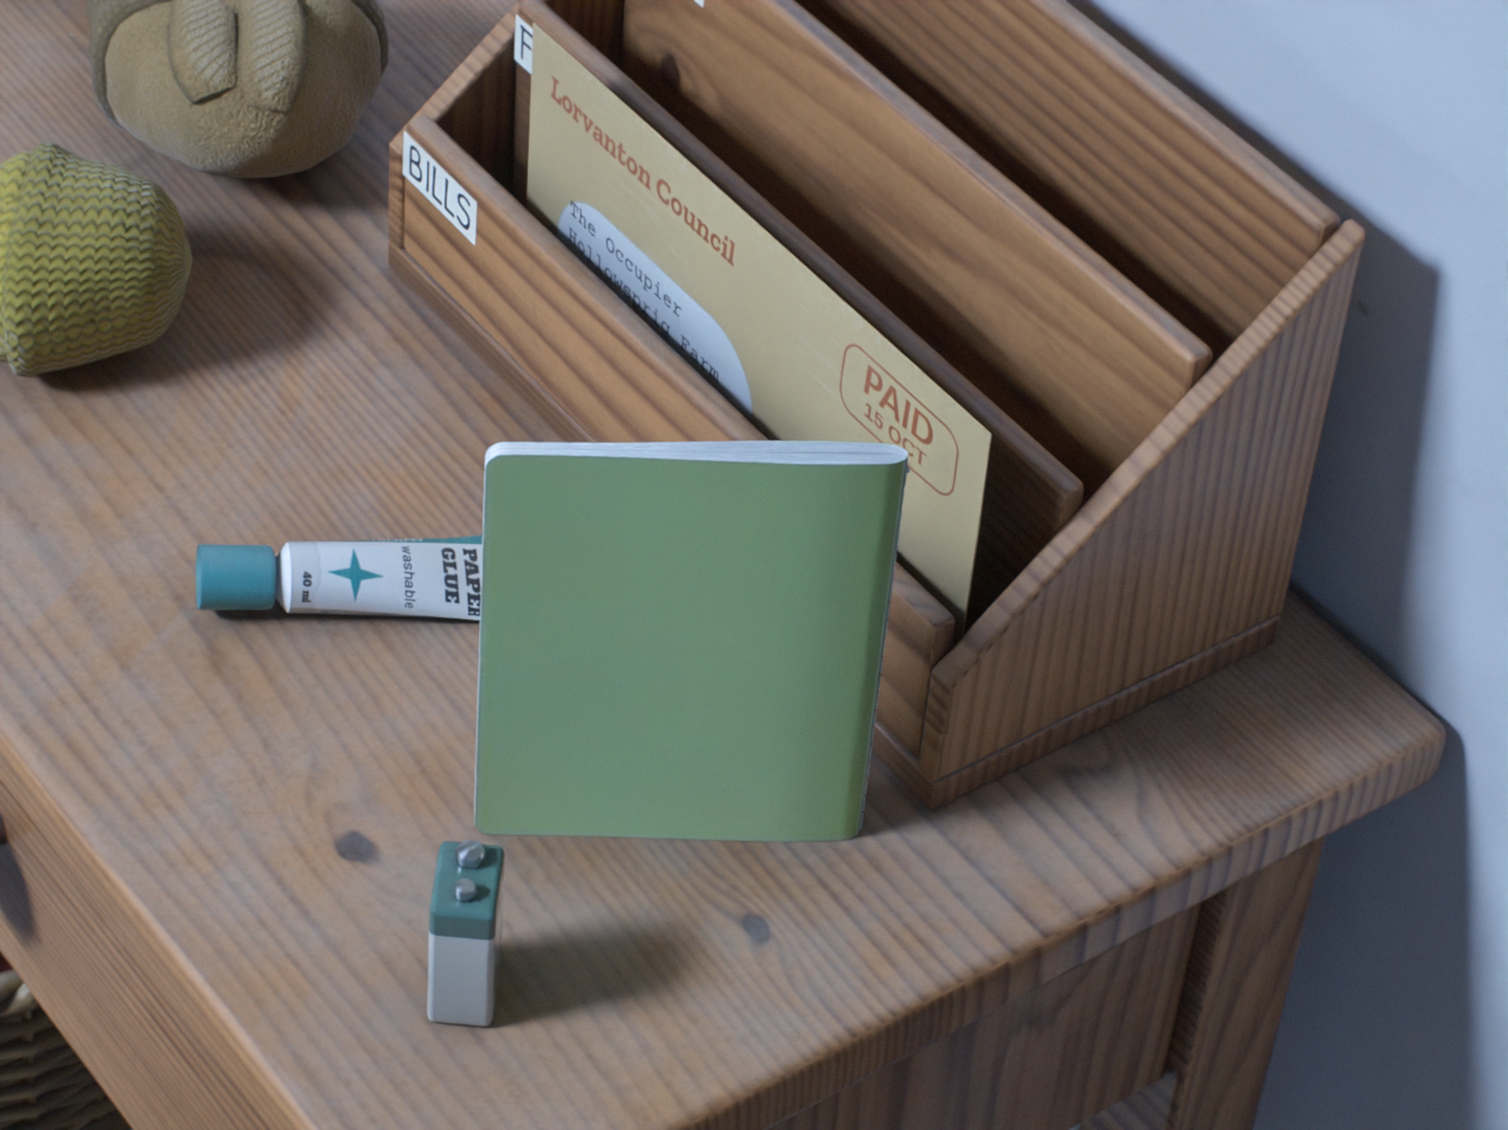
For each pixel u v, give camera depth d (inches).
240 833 42.22
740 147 47.77
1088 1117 47.53
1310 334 42.00
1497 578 43.47
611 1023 40.59
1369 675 45.30
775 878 42.28
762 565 39.89
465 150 48.81
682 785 42.03
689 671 40.88
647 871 42.22
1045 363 43.94
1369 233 43.16
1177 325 41.99
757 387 44.22
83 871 42.28
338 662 44.29
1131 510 41.93
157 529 45.74
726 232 43.57
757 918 41.82
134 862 41.80
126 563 45.27
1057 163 45.18
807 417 43.53
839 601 40.29
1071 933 42.17
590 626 40.42
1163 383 42.19
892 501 39.44
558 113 45.83
